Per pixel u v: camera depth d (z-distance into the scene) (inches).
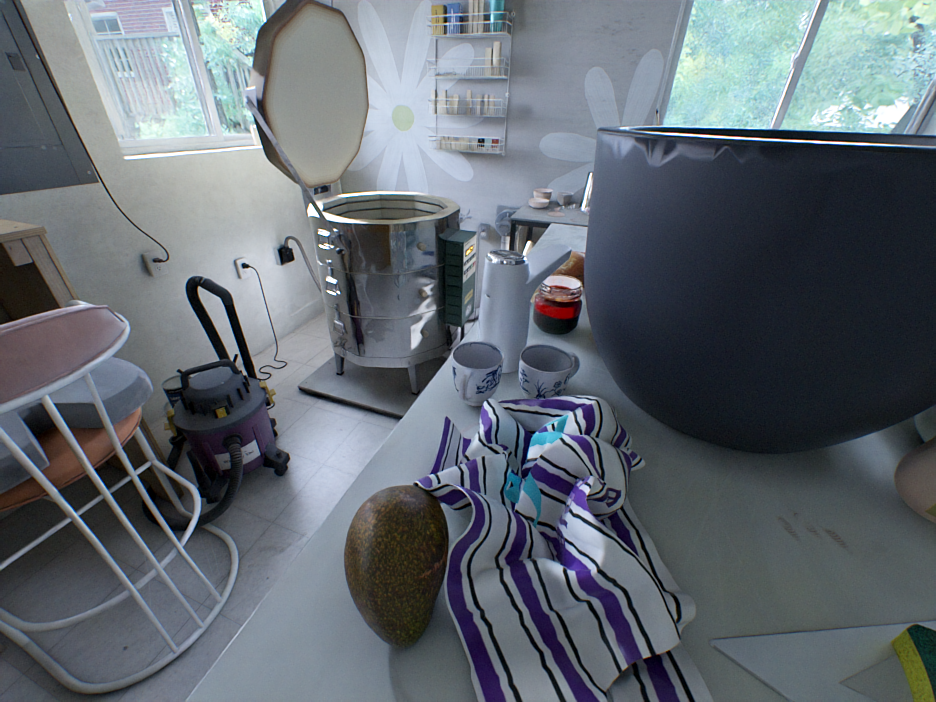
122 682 41.12
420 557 9.58
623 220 14.05
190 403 54.56
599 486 11.21
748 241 10.83
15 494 29.62
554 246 21.39
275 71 57.44
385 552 9.39
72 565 52.19
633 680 9.00
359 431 74.97
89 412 33.33
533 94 87.18
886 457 16.23
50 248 41.05
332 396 81.59
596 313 17.43
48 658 42.85
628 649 8.99
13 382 25.96
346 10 92.40
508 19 82.29
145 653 43.99
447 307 76.27
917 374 11.07
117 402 34.21
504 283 18.45
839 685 9.59
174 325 76.58
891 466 15.82
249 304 92.63
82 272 61.15
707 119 263.58
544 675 8.75
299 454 69.70
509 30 83.14
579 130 87.38
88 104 57.90
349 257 65.62
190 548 54.52
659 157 11.97
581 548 10.05
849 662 10.00
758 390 12.75
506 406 16.41
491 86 89.34
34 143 53.20
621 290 14.99
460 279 72.25
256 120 59.94
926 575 12.04
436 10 83.29
